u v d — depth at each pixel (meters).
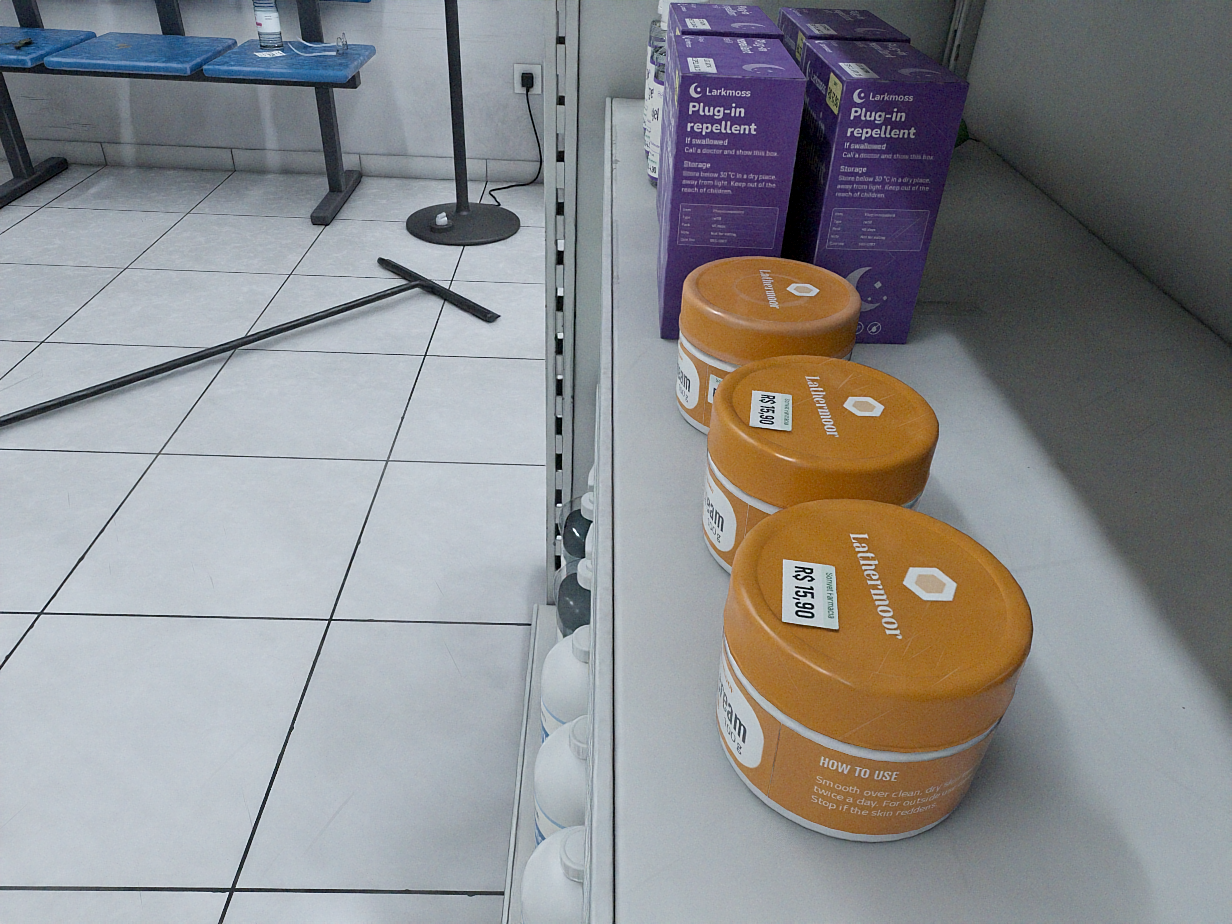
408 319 2.136
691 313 0.336
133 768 1.105
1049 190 0.625
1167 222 0.495
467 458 1.673
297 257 2.412
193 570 1.396
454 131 2.494
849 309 0.331
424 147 2.944
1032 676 0.258
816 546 0.220
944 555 0.219
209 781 1.093
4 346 1.950
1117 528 0.316
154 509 1.515
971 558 0.219
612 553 0.296
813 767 0.201
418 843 1.037
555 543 1.101
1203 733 0.243
